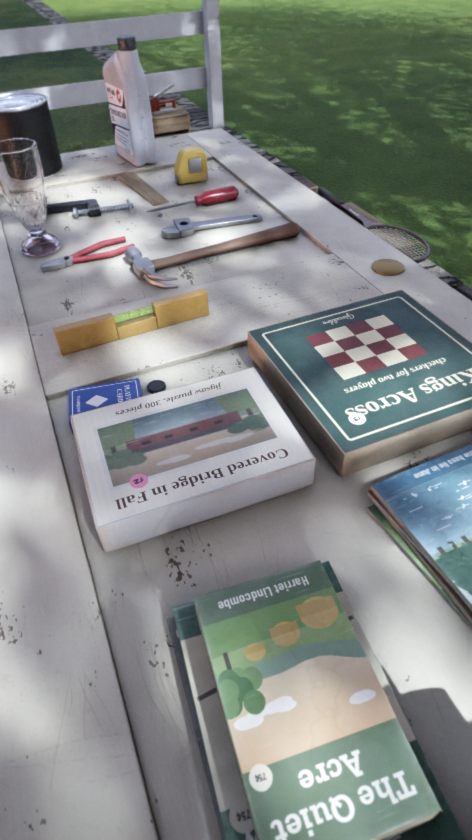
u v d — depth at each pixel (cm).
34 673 44.8
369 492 57.0
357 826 31.0
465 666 44.8
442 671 44.6
